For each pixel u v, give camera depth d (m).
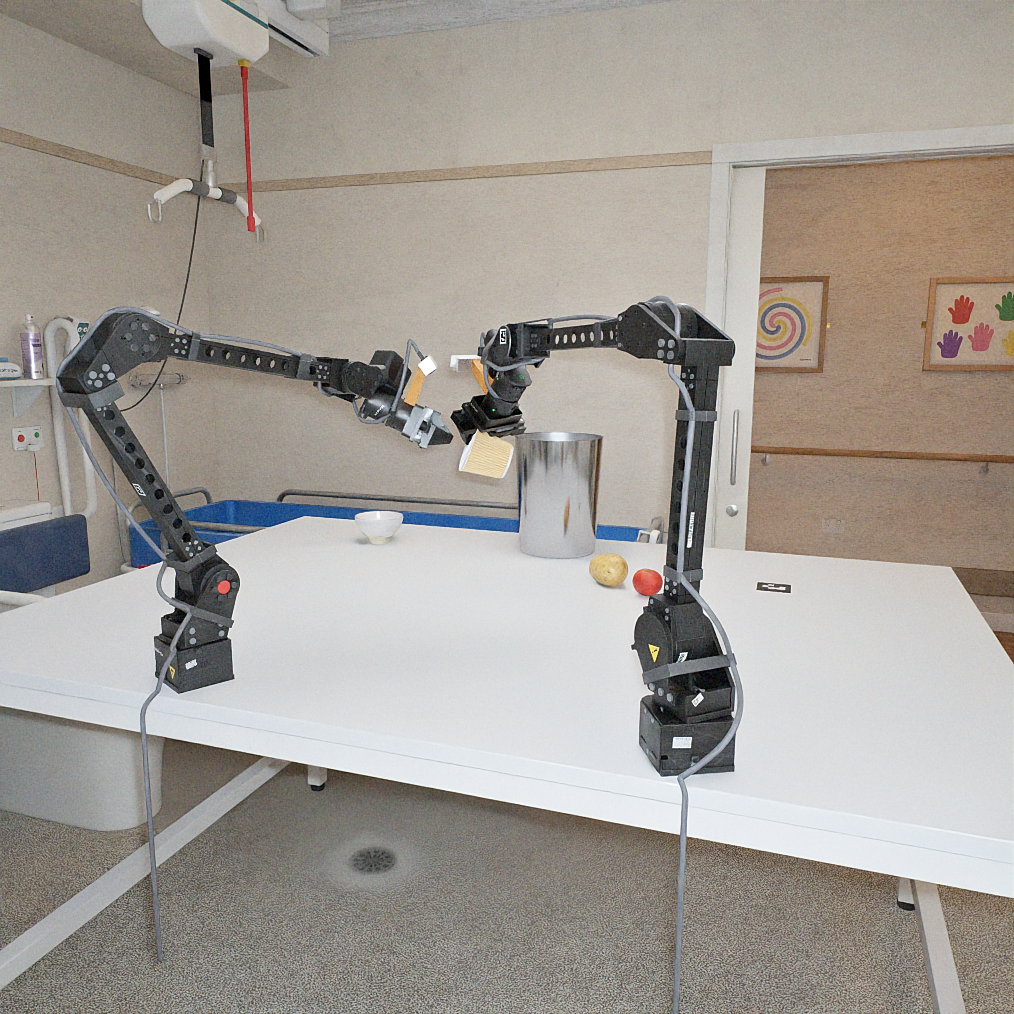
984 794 1.002
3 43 2.698
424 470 3.518
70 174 2.975
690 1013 1.843
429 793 2.756
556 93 3.105
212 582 1.301
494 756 1.099
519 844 2.473
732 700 1.059
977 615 1.687
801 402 4.535
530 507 2.132
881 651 1.481
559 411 3.296
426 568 2.033
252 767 2.460
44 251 2.891
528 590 1.850
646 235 3.086
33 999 1.874
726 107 2.933
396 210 3.372
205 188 2.461
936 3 2.692
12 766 2.582
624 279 3.136
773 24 2.846
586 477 2.105
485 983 1.928
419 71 3.252
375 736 1.156
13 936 2.075
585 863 2.382
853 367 4.427
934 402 4.334
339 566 2.048
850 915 2.167
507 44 3.132
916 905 1.898
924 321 4.286
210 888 2.264
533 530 2.139
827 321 4.430
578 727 1.175
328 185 3.435
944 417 4.331
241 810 2.649
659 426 3.184
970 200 4.140
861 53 2.779
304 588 1.857
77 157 2.985
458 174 3.258
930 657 1.453
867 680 1.349
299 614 1.674
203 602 1.293
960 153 2.793
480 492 3.455
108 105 3.118
